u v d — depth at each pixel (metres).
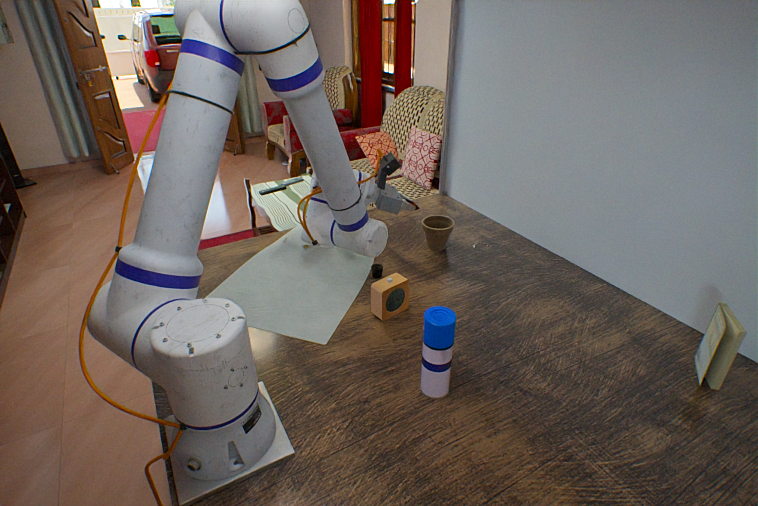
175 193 0.834
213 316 0.786
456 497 0.806
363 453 0.886
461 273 1.458
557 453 0.881
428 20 3.673
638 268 1.303
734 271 1.086
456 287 1.388
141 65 8.019
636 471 0.846
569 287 1.382
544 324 1.227
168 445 0.891
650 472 0.844
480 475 0.843
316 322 1.243
